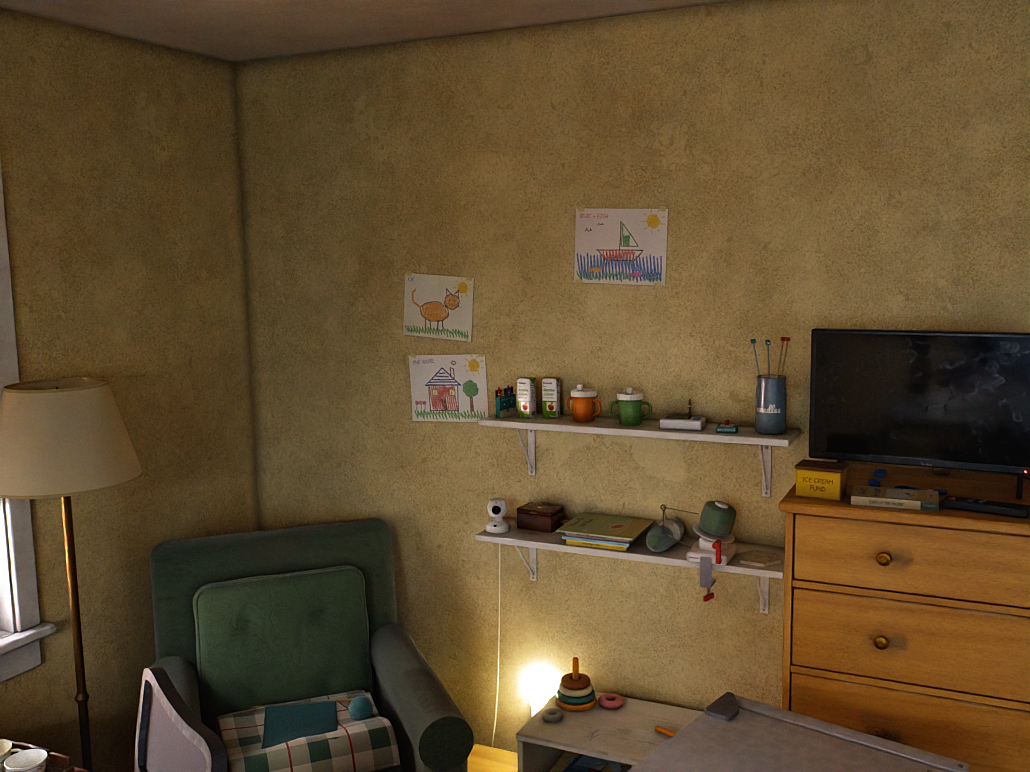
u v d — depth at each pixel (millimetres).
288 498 3495
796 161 2606
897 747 1857
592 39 2801
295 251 3342
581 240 2893
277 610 2937
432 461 3216
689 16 2676
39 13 2625
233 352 3406
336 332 3313
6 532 2640
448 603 3261
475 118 2990
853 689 2228
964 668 2120
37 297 2693
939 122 2448
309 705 2835
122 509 2993
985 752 2124
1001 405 2258
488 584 3185
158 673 1588
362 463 3337
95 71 2834
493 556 3163
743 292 2711
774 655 2807
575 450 2991
